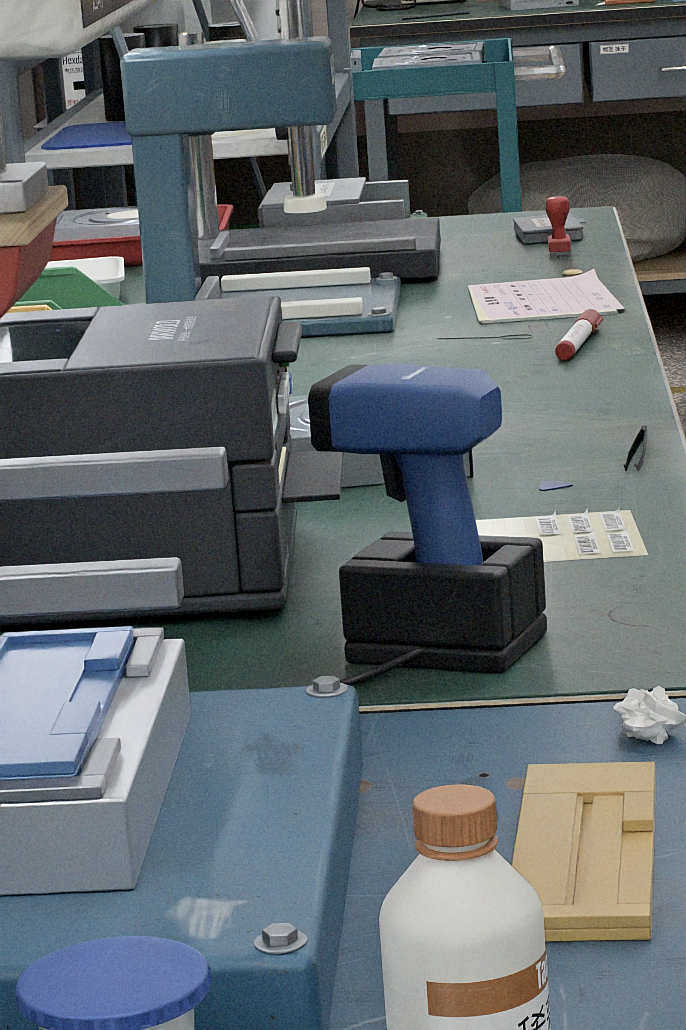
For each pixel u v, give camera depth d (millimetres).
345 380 1540
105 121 3568
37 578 1082
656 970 1130
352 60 4305
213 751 1285
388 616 1542
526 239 2968
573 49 5586
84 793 1114
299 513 1904
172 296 2611
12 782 1123
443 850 956
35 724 1188
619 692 1484
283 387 1726
